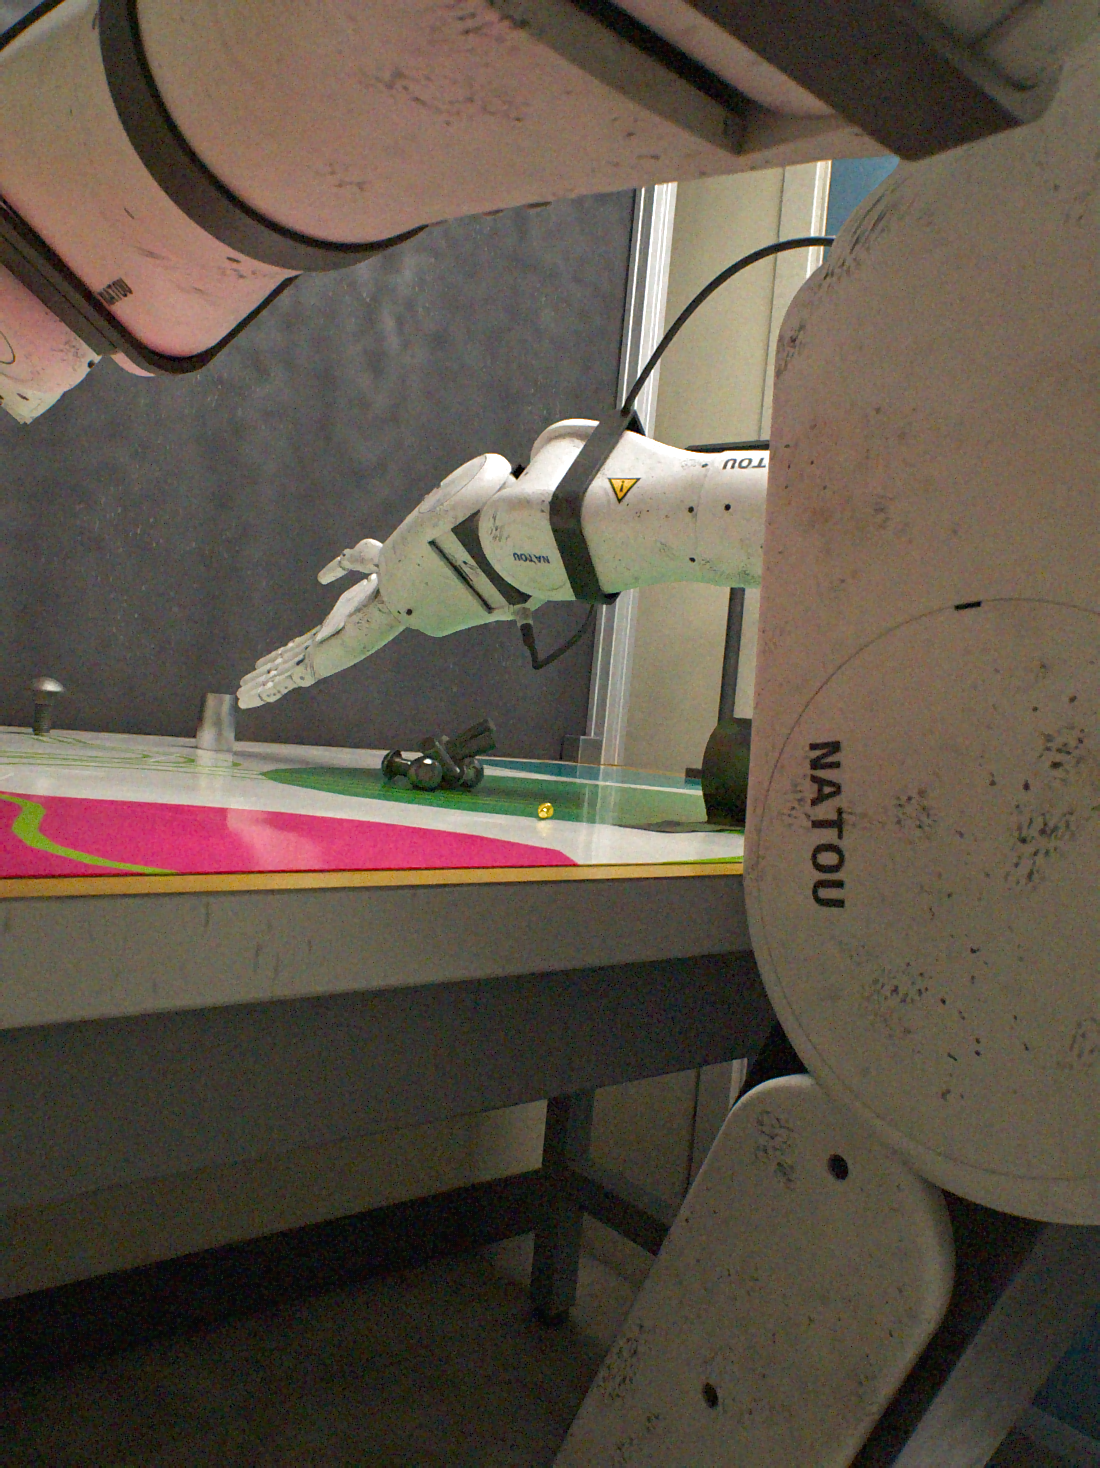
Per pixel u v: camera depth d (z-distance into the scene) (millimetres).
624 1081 370
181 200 242
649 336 1424
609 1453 380
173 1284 1304
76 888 246
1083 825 232
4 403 567
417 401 1253
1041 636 242
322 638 774
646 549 624
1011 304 254
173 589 1094
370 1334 1349
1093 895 229
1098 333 237
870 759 276
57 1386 1195
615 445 650
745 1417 334
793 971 291
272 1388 1226
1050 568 242
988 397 257
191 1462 1097
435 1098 318
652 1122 1523
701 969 392
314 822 417
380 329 1226
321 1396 1220
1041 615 243
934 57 133
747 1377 335
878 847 272
